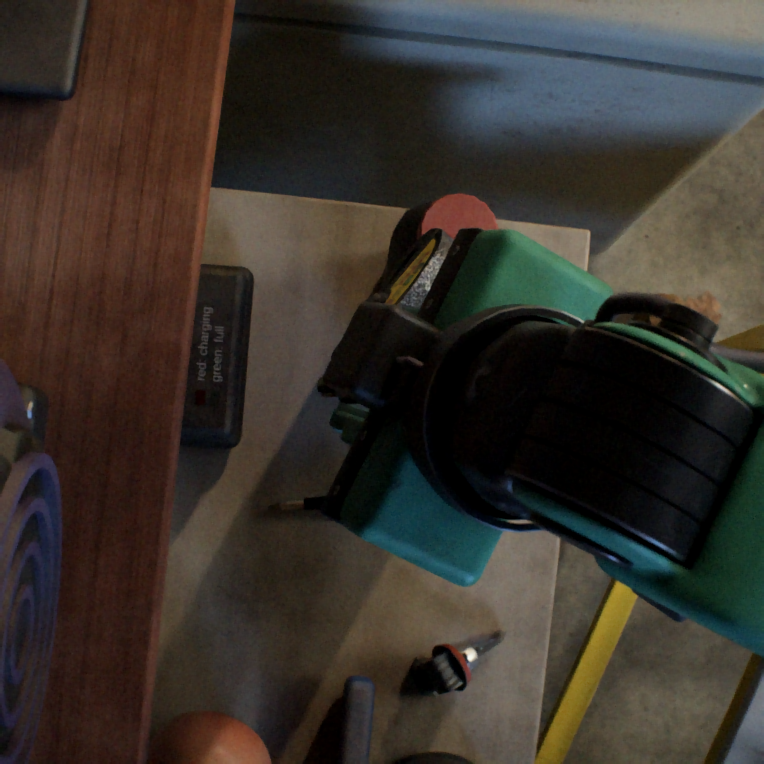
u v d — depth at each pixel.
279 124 1.262
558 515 0.390
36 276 0.553
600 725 1.744
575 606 1.754
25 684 0.461
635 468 0.382
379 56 1.030
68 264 0.553
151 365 0.551
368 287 0.968
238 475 0.958
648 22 0.924
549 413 0.398
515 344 0.445
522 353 0.438
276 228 0.969
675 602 0.398
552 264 0.505
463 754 0.948
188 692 0.947
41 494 0.469
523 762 0.949
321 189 1.525
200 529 0.955
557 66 1.005
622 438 0.383
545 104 1.105
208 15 0.561
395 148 1.306
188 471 0.957
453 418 0.456
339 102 1.168
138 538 0.547
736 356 0.416
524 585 0.957
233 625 0.951
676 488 0.384
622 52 0.955
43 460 0.449
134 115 0.558
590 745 1.743
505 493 0.434
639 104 1.073
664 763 1.743
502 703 0.951
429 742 0.948
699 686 1.750
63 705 0.542
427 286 0.642
